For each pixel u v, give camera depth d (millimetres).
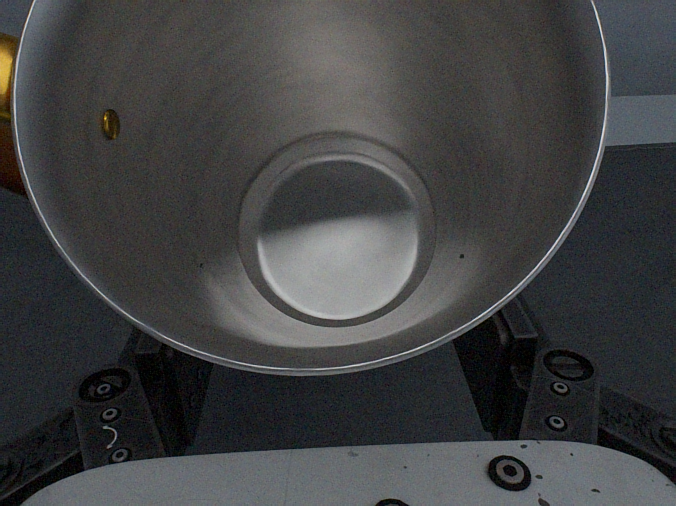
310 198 197
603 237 440
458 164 152
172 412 117
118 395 104
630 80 761
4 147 118
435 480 76
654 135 553
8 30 545
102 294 72
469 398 329
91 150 92
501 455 79
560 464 79
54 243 73
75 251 74
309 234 194
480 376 131
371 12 125
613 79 753
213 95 138
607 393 109
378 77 152
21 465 95
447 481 76
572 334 369
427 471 78
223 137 155
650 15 690
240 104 151
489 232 118
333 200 196
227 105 147
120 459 89
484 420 129
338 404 318
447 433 312
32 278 357
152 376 112
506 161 114
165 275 101
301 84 157
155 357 110
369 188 197
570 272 409
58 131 83
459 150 149
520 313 119
